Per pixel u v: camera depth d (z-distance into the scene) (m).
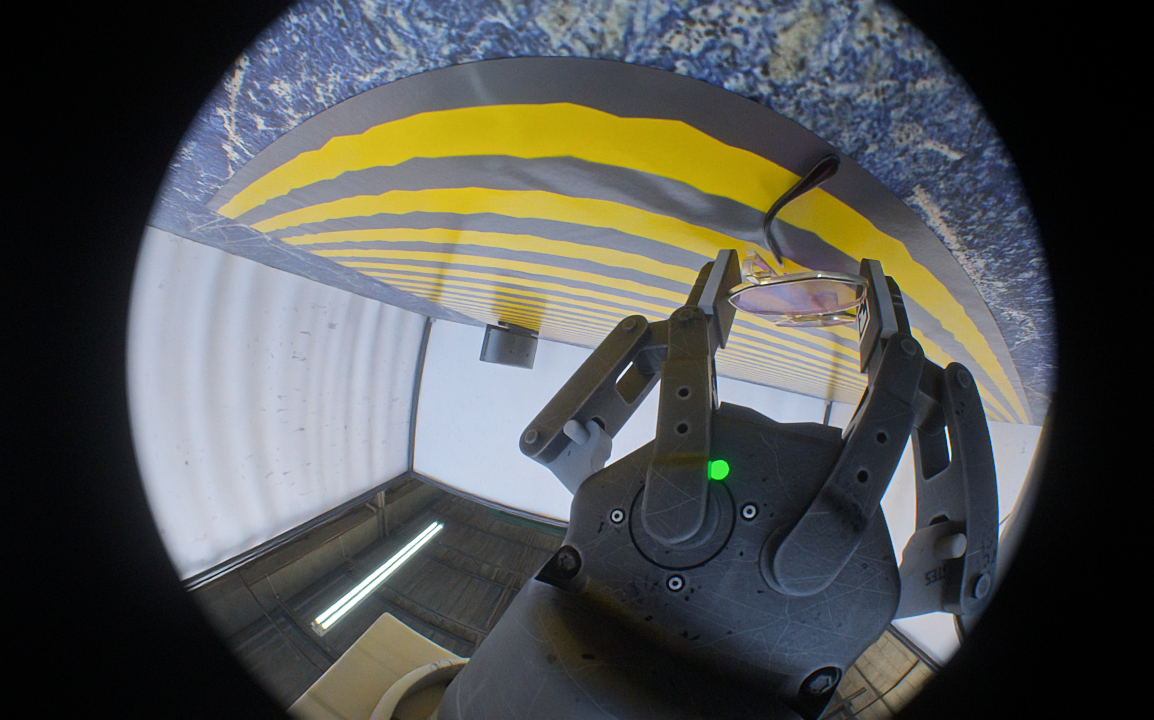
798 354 0.267
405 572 2.528
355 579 1.882
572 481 0.073
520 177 0.086
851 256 0.072
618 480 0.061
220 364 0.194
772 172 0.055
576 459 0.077
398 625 0.050
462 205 0.111
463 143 0.066
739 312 0.188
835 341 0.176
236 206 0.062
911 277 0.058
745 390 0.976
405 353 0.906
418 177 0.085
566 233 0.131
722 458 0.052
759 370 0.506
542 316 0.435
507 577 3.233
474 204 0.110
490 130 0.061
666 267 0.147
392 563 1.974
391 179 0.084
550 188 0.092
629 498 0.057
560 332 0.625
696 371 0.062
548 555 4.065
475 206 0.112
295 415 0.420
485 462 0.991
